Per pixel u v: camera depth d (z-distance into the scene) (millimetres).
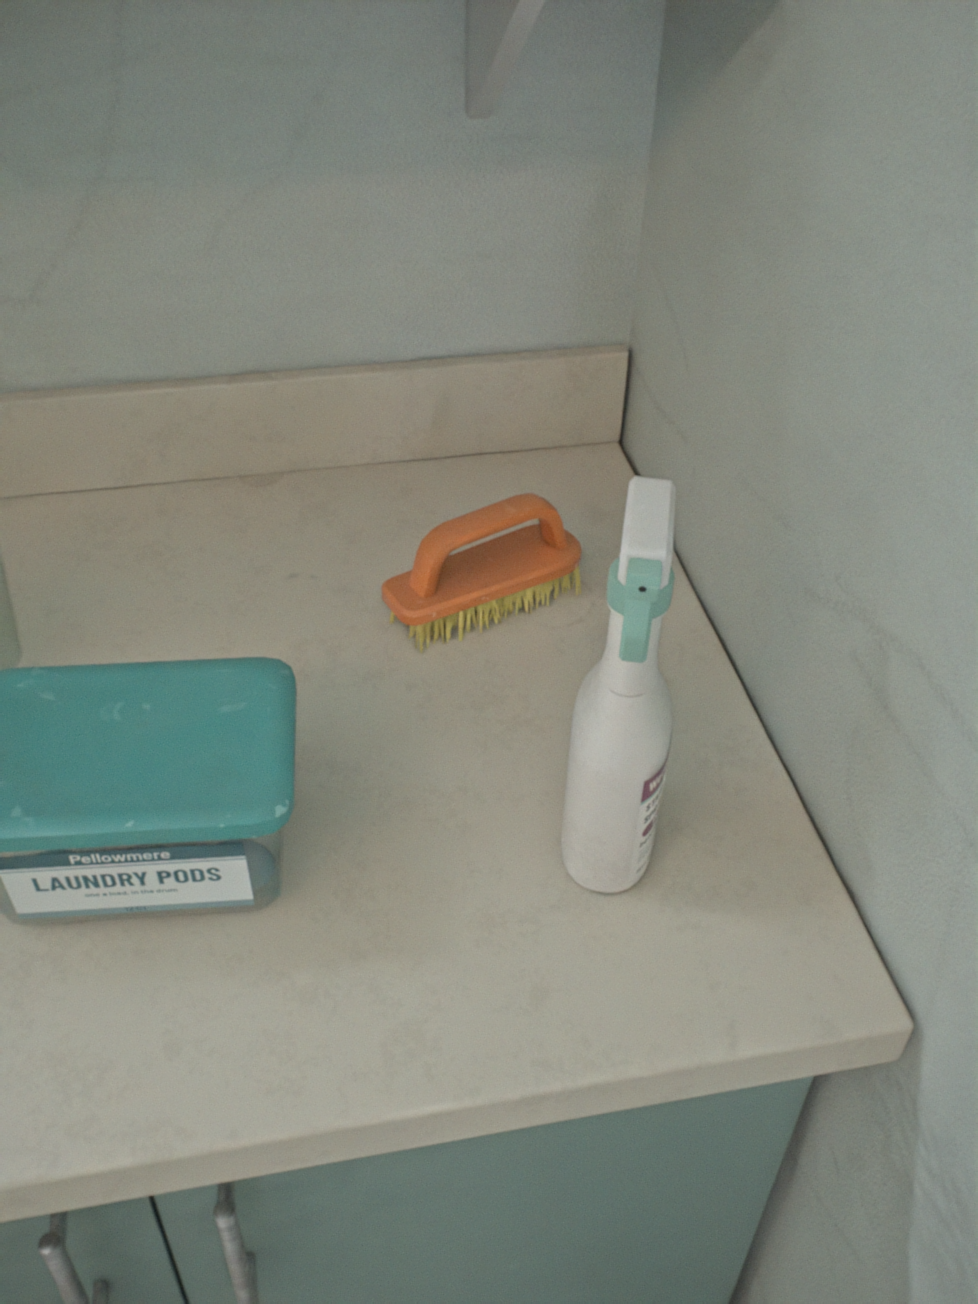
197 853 695
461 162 962
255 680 754
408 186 966
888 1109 763
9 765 698
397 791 822
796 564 803
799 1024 701
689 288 935
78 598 960
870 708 725
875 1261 807
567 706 884
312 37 883
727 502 909
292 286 1001
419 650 924
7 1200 632
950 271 592
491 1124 679
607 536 1034
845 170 680
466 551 952
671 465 1022
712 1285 1022
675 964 728
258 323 1016
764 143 777
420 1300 926
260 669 758
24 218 926
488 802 817
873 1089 780
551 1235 896
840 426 721
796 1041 693
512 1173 820
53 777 693
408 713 876
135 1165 635
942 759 651
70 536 1017
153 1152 638
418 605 903
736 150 821
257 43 879
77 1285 714
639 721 686
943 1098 693
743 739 864
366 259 998
